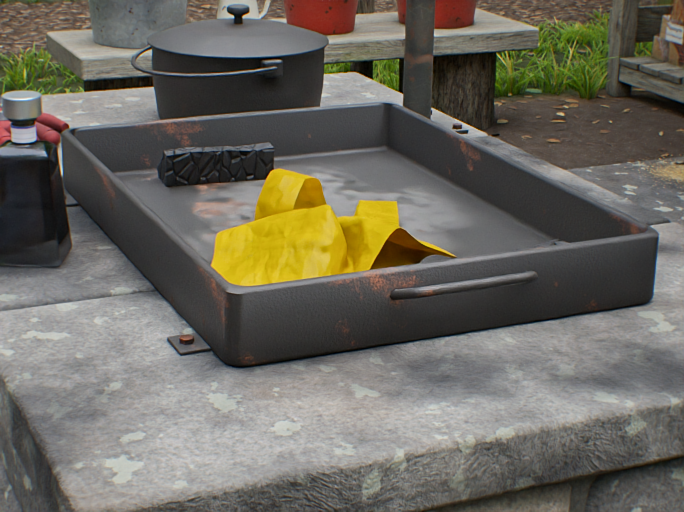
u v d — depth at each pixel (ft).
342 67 16.080
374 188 5.844
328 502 3.654
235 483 3.533
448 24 13.223
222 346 4.190
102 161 5.907
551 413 3.935
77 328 4.452
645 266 4.673
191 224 5.352
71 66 12.011
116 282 4.845
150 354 4.270
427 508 3.795
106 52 11.902
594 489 4.131
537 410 3.951
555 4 20.820
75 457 3.637
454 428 3.835
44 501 3.742
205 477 3.549
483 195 5.679
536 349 4.361
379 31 13.051
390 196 5.731
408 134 6.223
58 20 18.806
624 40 14.940
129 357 4.245
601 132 13.610
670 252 5.250
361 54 12.685
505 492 3.889
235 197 5.689
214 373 4.147
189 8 19.872
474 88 13.466
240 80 6.554
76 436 3.749
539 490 4.029
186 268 4.422
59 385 4.049
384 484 3.710
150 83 12.140
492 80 13.605
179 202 5.612
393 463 3.701
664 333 4.503
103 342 4.350
